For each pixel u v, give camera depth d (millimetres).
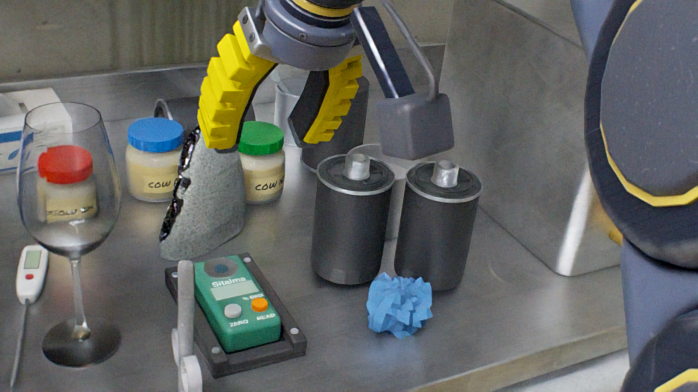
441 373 772
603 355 902
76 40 1083
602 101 128
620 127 122
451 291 884
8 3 1022
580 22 148
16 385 705
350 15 363
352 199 808
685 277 116
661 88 114
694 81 108
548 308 876
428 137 337
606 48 132
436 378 766
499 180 993
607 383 867
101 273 850
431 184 835
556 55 872
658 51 115
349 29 393
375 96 1309
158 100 1050
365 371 764
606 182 130
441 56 1355
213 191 873
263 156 1004
